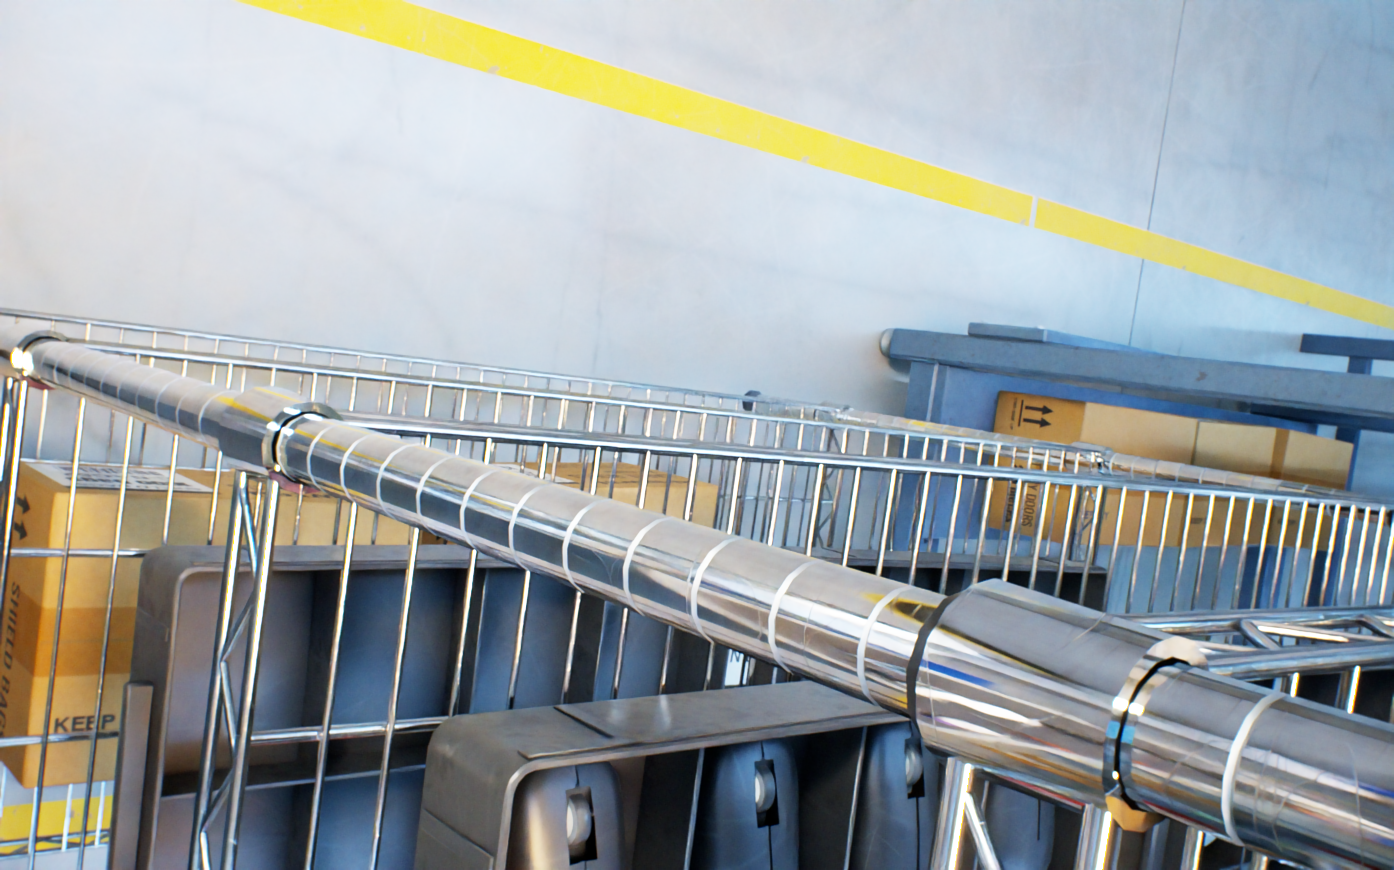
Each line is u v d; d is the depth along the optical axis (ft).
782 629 0.912
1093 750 0.712
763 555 0.963
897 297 6.581
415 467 1.321
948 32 6.551
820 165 6.121
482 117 4.982
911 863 2.182
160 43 4.219
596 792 1.798
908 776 2.206
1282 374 4.963
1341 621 1.097
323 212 4.639
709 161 5.704
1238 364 5.100
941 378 6.189
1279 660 0.827
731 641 0.965
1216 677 0.715
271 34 4.438
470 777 1.637
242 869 2.764
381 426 1.643
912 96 6.451
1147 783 0.706
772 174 5.944
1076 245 7.466
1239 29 8.233
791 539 6.341
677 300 5.698
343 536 3.638
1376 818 0.616
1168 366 5.313
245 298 4.505
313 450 1.481
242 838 2.755
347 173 4.675
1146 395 8.135
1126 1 7.449
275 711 2.762
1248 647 0.862
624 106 5.382
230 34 4.353
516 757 1.611
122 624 3.291
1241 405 8.834
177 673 2.619
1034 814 2.404
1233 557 9.107
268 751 2.765
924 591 0.870
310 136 4.571
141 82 4.199
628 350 5.568
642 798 1.940
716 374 5.896
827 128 6.120
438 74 4.844
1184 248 8.175
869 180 6.339
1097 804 0.723
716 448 2.006
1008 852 2.371
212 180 4.381
